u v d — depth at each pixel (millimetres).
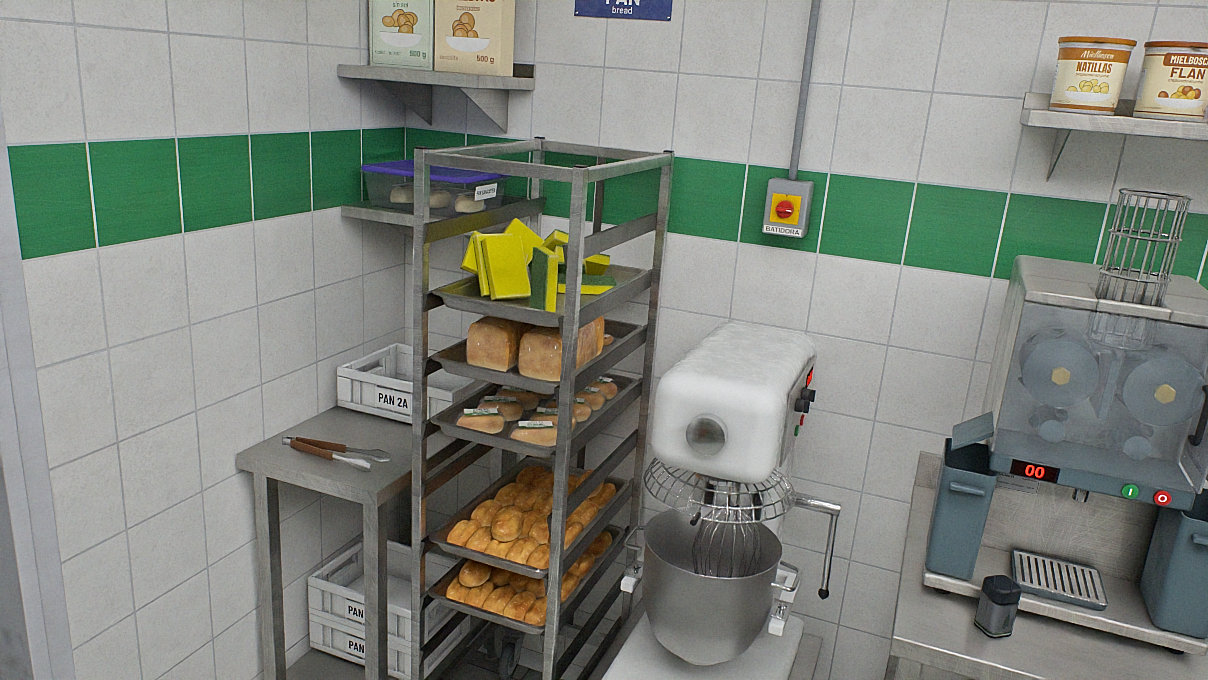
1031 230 1948
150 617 1922
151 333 1791
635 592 2585
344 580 2520
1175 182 1824
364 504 1993
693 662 1970
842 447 2237
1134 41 1635
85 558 1738
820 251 2133
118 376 1735
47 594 1665
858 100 2014
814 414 2242
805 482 2298
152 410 1828
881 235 2070
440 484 2065
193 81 1779
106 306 1682
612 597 2421
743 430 1676
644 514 2506
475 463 2685
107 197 1643
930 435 2145
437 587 2118
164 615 1959
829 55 2013
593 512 2234
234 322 2001
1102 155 1861
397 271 2570
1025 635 1593
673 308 2314
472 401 2115
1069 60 1672
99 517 1752
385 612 2096
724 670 2069
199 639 2075
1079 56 1655
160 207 1758
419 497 1999
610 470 2204
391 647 2321
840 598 2344
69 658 1736
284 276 2128
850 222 2089
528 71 2281
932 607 1658
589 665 2342
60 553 1683
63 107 1532
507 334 1932
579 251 1697
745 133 2129
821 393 2222
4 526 1576
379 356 2486
